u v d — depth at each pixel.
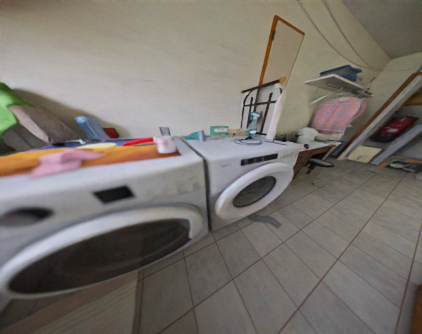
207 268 0.676
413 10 1.006
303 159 1.336
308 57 1.133
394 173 1.984
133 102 0.765
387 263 0.717
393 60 1.784
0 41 0.467
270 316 0.515
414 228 0.958
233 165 0.472
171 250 0.574
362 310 0.536
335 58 1.292
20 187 0.220
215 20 0.696
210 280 0.626
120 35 0.582
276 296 0.574
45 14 0.472
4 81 0.523
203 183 0.442
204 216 0.630
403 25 1.164
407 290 0.603
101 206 0.279
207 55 0.782
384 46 1.492
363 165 2.320
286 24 0.860
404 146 2.304
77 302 0.538
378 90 1.975
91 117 0.722
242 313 0.522
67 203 0.242
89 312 0.513
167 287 0.597
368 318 0.515
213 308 0.534
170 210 0.373
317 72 1.304
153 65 0.699
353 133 2.374
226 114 1.127
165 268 0.672
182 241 0.575
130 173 0.284
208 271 0.663
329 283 0.624
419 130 1.821
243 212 0.784
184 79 0.809
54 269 0.303
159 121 0.905
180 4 0.604
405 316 0.522
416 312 0.528
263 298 0.567
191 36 0.694
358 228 0.948
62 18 0.492
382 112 1.888
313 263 0.709
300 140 1.487
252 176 0.486
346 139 2.491
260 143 0.671
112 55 0.610
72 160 0.347
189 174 0.377
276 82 0.683
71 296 0.555
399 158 2.065
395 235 0.896
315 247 0.799
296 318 0.511
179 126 0.999
